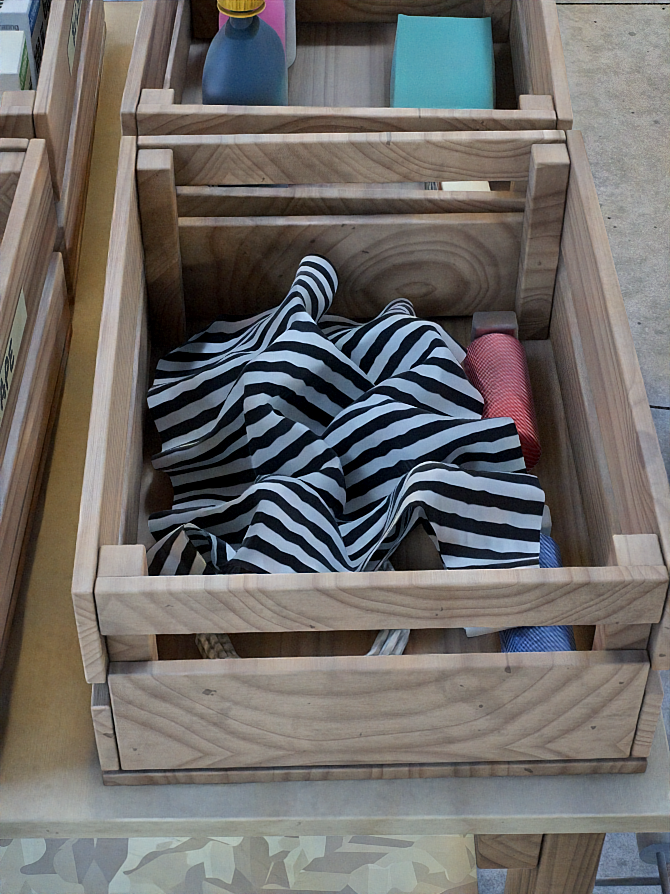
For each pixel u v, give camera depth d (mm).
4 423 971
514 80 1416
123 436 963
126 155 1069
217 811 910
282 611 817
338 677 857
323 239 1140
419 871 1570
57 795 917
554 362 1165
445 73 1364
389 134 1088
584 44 2980
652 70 2918
